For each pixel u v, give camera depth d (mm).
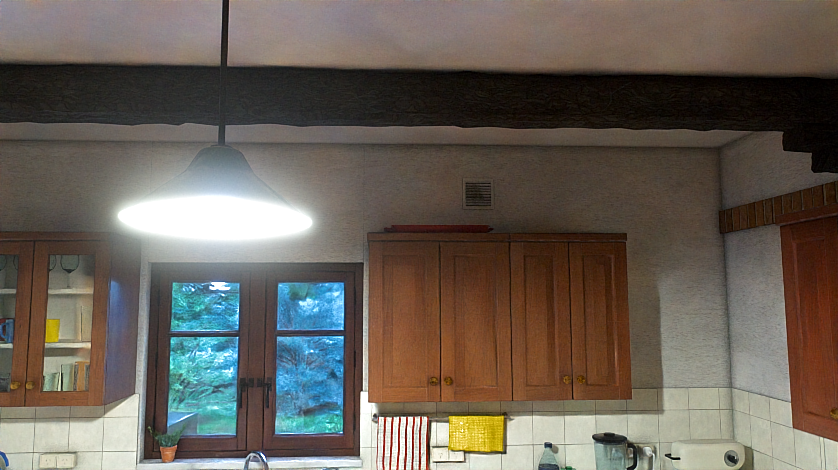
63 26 1699
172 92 1978
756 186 2780
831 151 2097
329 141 2947
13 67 1955
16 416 2774
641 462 2903
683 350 2976
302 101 1988
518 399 2583
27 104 1941
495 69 2027
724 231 3001
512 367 2596
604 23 1690
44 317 2515
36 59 1932
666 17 1655
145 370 2861
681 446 2682
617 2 1570
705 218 3049
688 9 1610
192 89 1979
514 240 2641
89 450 2776
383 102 1999
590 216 3019
